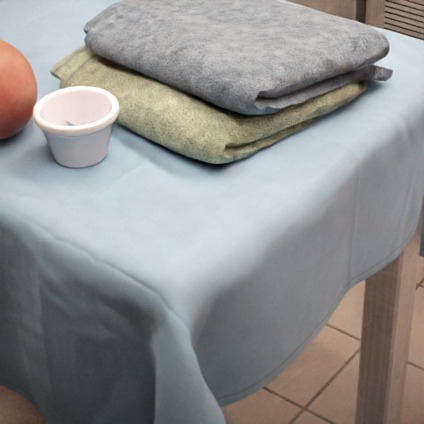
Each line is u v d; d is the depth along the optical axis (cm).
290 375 175.5
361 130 77.8
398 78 85.2
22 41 92.1
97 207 69.7
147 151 75.8
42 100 74.2
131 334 66.9
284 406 169.1
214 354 68.4
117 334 67.6
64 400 73.8
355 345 181.9
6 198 70.3
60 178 72.7
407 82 84.4
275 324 71.7
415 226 88.6
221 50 74.3
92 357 69.9
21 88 73.9
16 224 69.0
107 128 72.7
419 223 96.4
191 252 64.8
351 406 168.9
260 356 71.6
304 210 71.0
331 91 78.4
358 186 77.0
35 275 68.9
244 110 71.9
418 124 82.7
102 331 68.0
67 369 71.6
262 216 68.6
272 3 84.0
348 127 78.3
